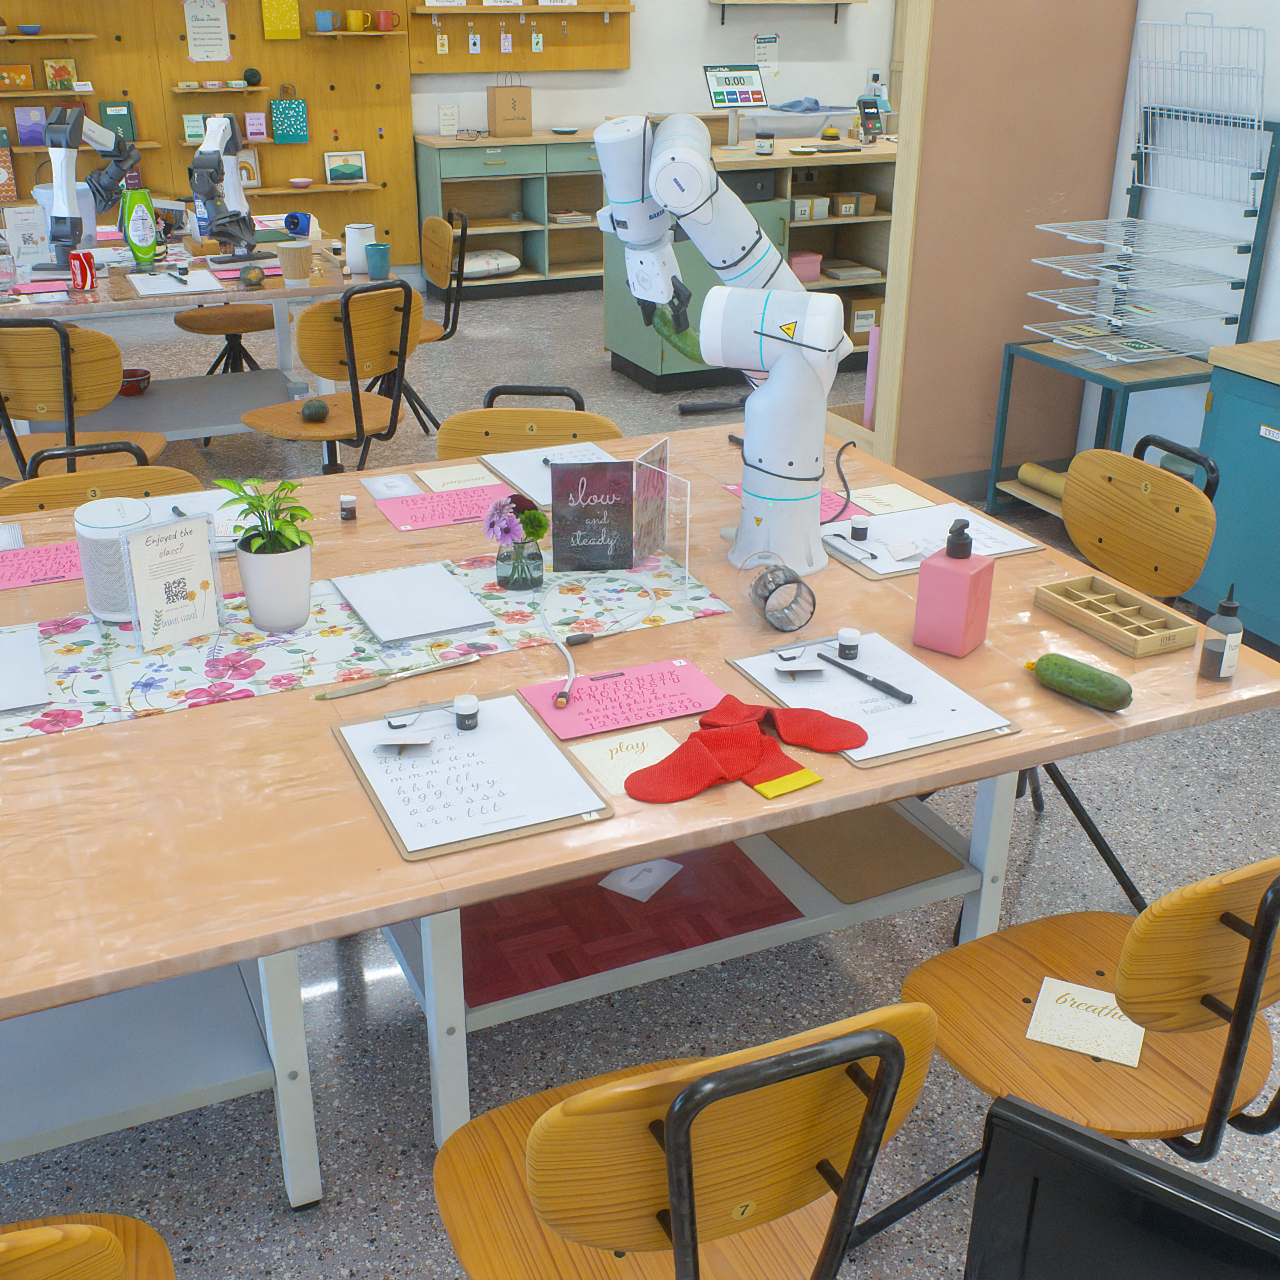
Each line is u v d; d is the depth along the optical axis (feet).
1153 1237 4.257
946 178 14.555
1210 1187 4.176
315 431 12.731
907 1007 4.184
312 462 17.343
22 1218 6.936
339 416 13.161
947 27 13.923
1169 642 6.777
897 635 6.944
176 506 8.318
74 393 11.335
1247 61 13.160
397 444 18.008
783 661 6.633
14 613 7.105
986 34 14.123
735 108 19.853
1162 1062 5.677
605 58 25.829
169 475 8.896
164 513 8.337
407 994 8.454
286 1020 6.513
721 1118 4.022
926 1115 7.597
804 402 7.266
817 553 7.672
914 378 15.324
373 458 17.498
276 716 6.160
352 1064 7.917
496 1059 7.960
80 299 13.599
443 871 5.123
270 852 5.224
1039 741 6.008
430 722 6.080
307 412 12.927
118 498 7.104
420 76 24.831
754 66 20.047
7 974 4.589
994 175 14.772
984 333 15.473
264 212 24.459
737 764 5.758
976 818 8.025
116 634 6.883
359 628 6.964
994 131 14.575
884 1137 4.444
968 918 8.260
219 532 8.026
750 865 8.105
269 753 5.873
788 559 7.581
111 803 5.519
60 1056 6.665
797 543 7.574
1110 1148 4.297
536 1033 8.155
